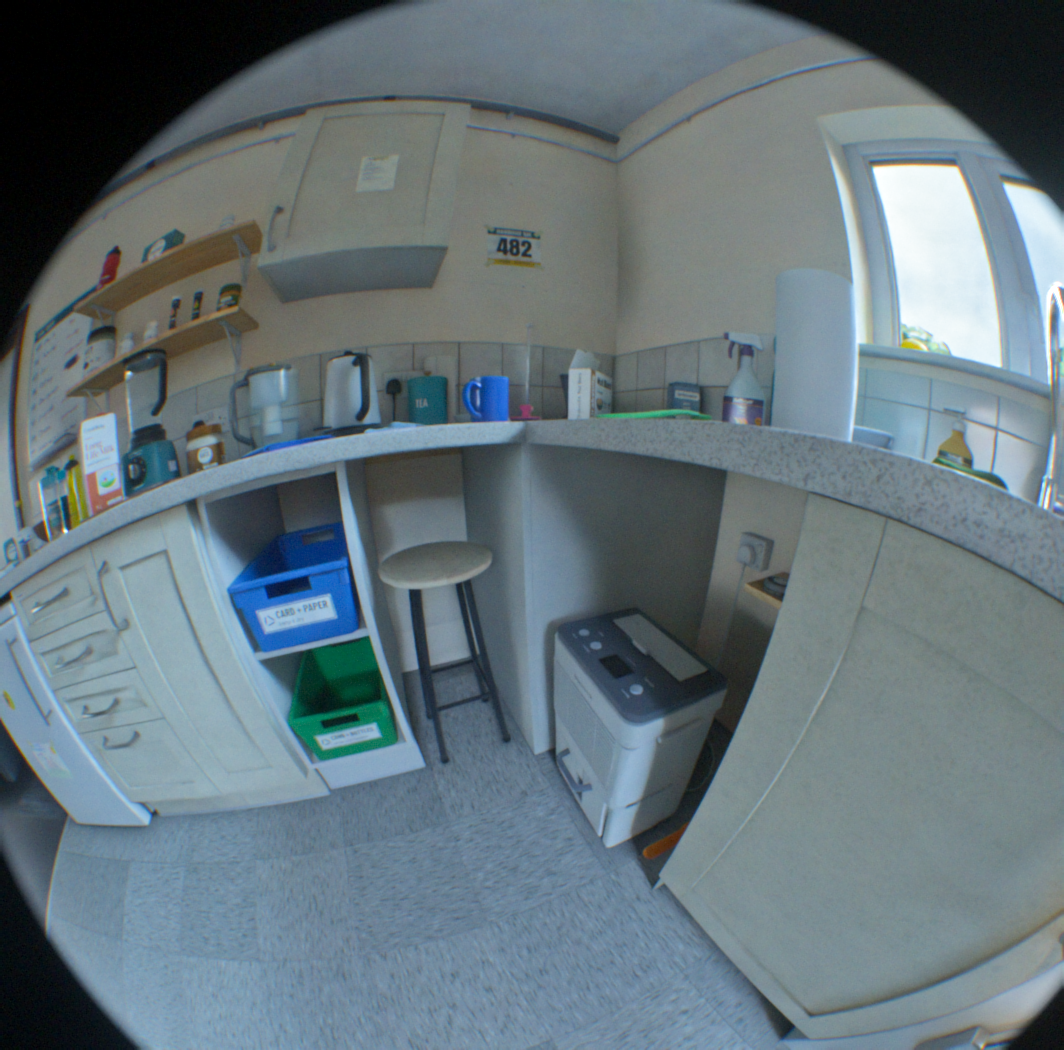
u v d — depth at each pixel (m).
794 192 0.361
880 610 0.198
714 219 0.597
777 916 0.302
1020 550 0.081
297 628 0.584
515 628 0.901
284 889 0.494
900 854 0.172
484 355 0.991
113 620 0.281
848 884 0.217
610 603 0.909
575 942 0.527
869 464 0.158
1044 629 0.080
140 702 0.376
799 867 0.280
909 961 0.114
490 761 0.991
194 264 0.285
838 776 0.244
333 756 0.734
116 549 0.277
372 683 1.020
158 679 0.396
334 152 0.237
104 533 0.240
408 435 0.510
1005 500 0.084
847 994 0.164
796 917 0.273
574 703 0.703
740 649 1.016
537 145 0.590
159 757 0.424
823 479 0.190
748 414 0.678
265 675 0.594
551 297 0.989
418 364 0.908
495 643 1.158
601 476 0.743
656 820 0.749
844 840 0.231
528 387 0.873
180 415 0.545
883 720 0.205
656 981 0.432
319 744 0.698
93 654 0.272
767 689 0.308
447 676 1.343
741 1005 0.342
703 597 1.097
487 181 0.640
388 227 0.462
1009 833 0.079
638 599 0.953
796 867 0.284
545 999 0.402
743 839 0.362
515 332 1.003
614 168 0.744
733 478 0.911
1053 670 0.071
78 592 0.224
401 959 0.437
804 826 0.278
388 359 0.854
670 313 0.904
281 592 0.750
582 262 0.957
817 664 0.255
